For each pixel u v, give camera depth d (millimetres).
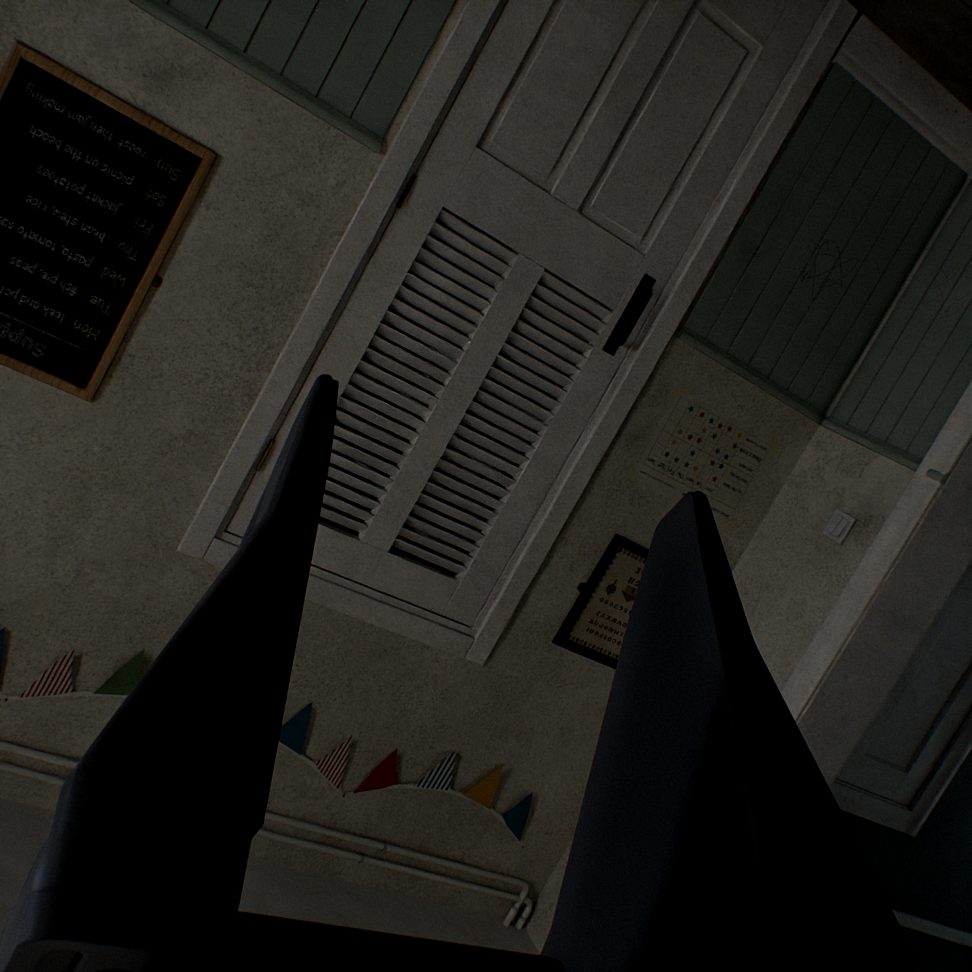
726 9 3100
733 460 3607
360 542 3215
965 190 3567
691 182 3233
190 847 125
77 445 2830
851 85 3319
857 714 3398
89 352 2761
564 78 2999
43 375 2728
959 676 4378
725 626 180
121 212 2684
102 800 124
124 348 2795
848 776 4311
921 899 4728
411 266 3024
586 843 201
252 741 135
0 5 2462
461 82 2890
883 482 3401
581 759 3783
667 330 3341
